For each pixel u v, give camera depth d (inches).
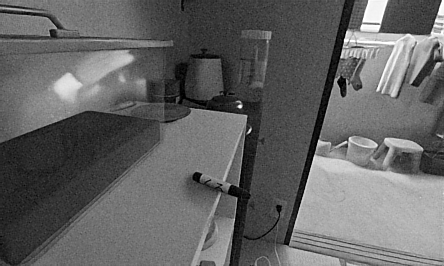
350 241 47.35
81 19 14.90
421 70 63.98
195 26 33.43
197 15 32.74
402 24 58.28
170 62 29.63
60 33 6.49
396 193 64.40
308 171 38.11
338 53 30.06
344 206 58.14
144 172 9.75
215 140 13.24
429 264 42.45
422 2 55.33
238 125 15.77
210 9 31.98
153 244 6.37
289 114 35.19
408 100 79.51
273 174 40.18
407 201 61.12
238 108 21.38
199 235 6.76
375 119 84.90
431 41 62.64
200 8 32.25
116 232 6.68
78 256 5.86
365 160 78.05
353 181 69.32
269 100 35.11
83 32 15.23
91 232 6.61
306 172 38.28
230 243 23.75
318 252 44.56
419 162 73.19
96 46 6.01
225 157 11.40
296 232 49.06
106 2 16.87
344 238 48.25
